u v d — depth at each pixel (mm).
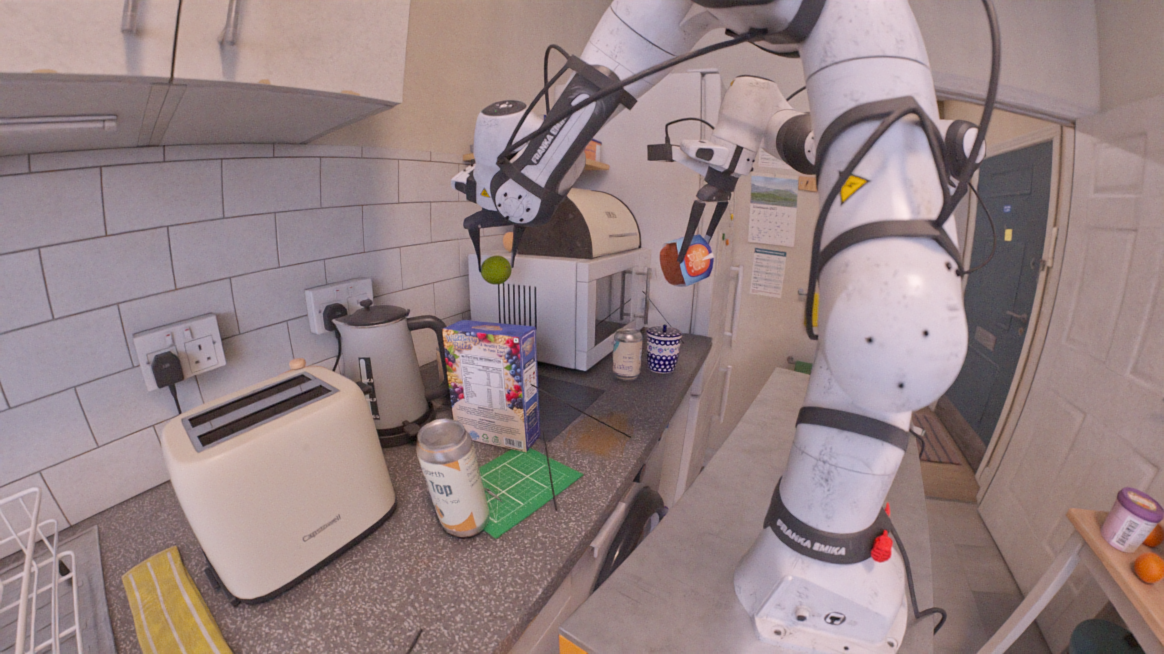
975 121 1793
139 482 359
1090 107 699
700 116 1109
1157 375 457
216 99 273
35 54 87
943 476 1650
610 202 1127
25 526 184
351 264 741
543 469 591
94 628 156
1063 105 773
